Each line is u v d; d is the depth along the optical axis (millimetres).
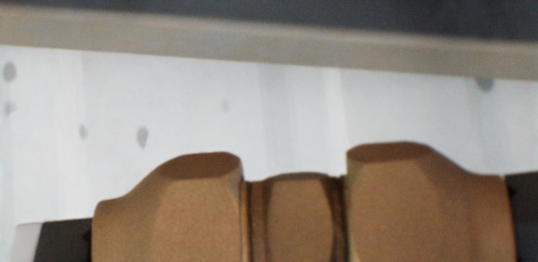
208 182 262
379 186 257
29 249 279
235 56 391
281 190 264
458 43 393
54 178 405
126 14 374
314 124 447
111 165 432
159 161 436
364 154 267
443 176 259
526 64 403
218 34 381
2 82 415
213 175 263
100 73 443
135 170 433
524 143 461
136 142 436
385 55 395
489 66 403
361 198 257
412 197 256
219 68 453
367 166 259
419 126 460
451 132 461
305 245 259
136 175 432
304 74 454
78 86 439
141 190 269
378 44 389
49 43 381
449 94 467
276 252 259
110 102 440
